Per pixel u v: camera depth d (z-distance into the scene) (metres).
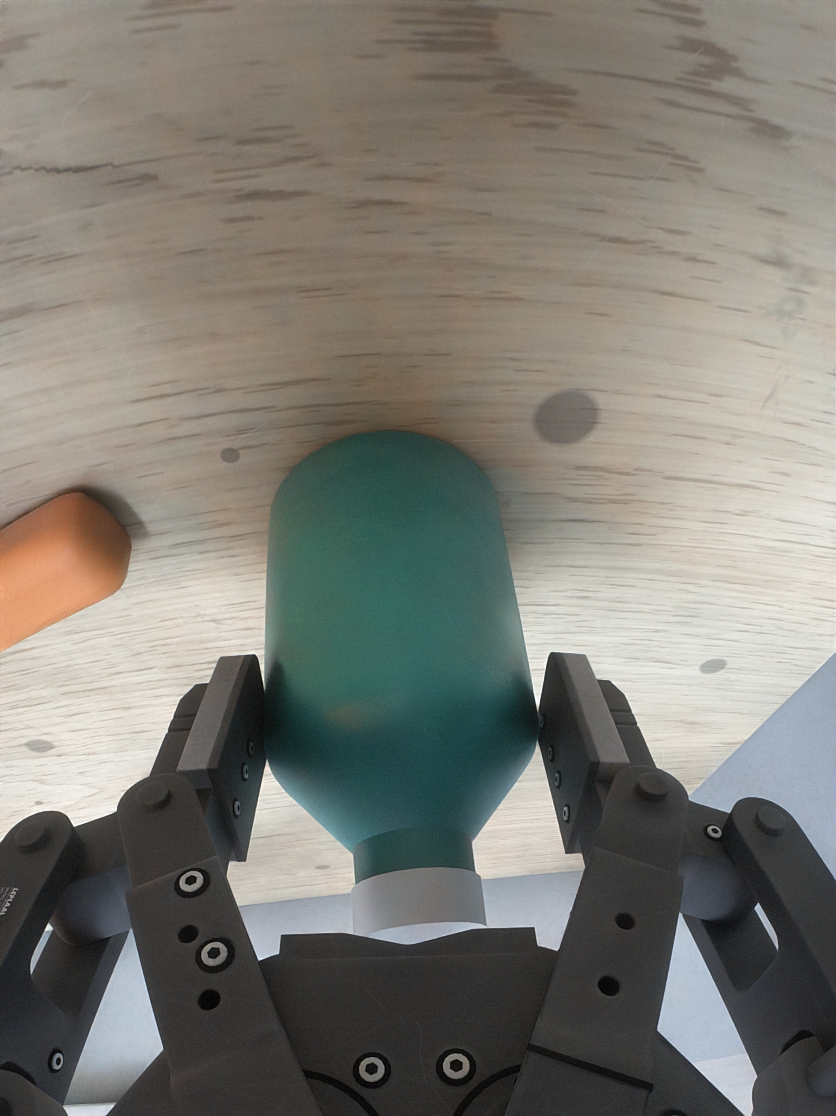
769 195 0.061
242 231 0.063
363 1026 0.065
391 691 0.097
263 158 0.054
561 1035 0.058
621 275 0.076
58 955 0.087
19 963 0.067
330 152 0.054
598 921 0.068
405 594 0.099
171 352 0.081
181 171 0.053
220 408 0.095
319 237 0.066
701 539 0.149
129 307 0.071
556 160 0.058
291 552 0.107
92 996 0.086
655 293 0.080
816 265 0.072
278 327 0.081
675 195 0.063
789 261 0.072
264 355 0.086
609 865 0.073
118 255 0.062
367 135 0.053
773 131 0.052
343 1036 0.064
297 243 0.067
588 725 0.098
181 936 0.064
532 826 0.397
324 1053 0.063
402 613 0.098
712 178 0.060
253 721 0.108
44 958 0.087
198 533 0.127
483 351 0.091
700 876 0.092
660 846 0.082
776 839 0.085
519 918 0.524
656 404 0.105
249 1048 0.055
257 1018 0.058
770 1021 0.085
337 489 0.104
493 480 0.125
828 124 0.050
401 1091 0.061
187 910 0.064
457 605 0.102
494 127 0.053
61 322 0.069
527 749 0.119
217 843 0.092
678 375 0.097
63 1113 0.069
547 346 0.091
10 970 0.066
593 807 0.098
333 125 0.051
